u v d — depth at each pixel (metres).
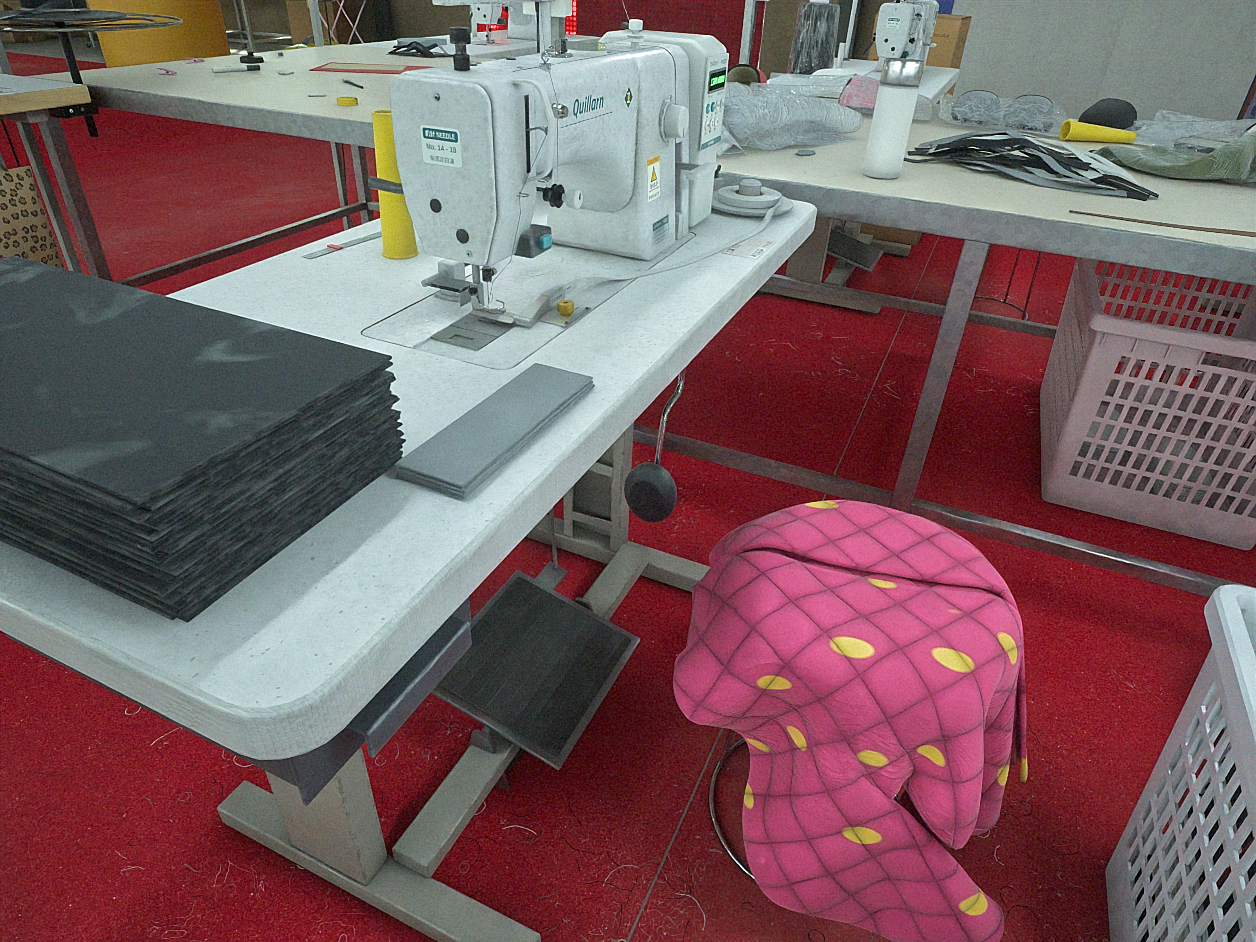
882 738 0.834
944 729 0.822
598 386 0.717
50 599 0.461
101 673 0.448
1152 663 1.498
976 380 2.510
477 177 0.698
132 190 3.985
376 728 0.486
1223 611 0.884
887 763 0.849
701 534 1.781
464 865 1.115
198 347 0.547
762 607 0.891
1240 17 4.109
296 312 0.833
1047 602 1.633
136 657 0.427
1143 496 1.840
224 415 0.470
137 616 0.453
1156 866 1.025
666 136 0.985
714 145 1.118
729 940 1.043
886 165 1.411
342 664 0.429
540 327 0.824
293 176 4.340
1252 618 0.916
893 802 0.866
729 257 1.044
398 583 0.485
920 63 1.324
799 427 2.209
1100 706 1.405
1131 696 1.427
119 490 0.403
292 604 0.466
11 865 1.086
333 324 0.810
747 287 0.995
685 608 1.576
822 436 2.173
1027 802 1.235
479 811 1.187
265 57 2.569
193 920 1.036
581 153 0.839
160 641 0.437
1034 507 1.924
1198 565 1.757
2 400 0.475
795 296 3.031
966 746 0.827
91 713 1.305
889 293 3.151
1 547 0.498
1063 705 1.403
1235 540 1.808
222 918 1.040
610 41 1.045
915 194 1.340
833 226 3.608
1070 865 1.150
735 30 7.669
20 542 0.490
